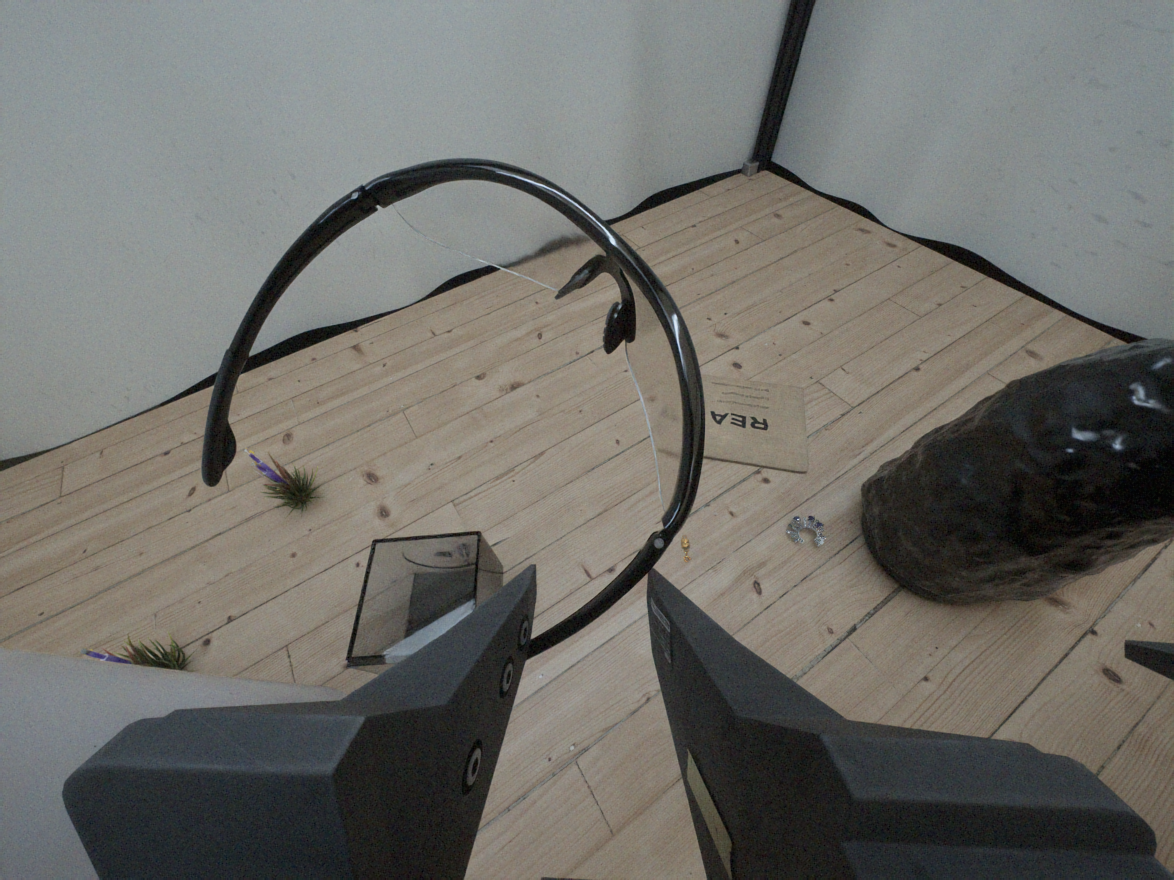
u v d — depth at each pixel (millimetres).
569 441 425
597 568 351
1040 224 487
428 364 498
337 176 429
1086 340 460
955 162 511
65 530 401
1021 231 505
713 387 448
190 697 183
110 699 151
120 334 431
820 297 525
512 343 510
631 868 250
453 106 454
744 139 685
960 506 252
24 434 438
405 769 55
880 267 551
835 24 563
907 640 308
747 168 697
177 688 182
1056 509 217
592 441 423
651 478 396
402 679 70
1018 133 468
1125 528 210
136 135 360
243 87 358
